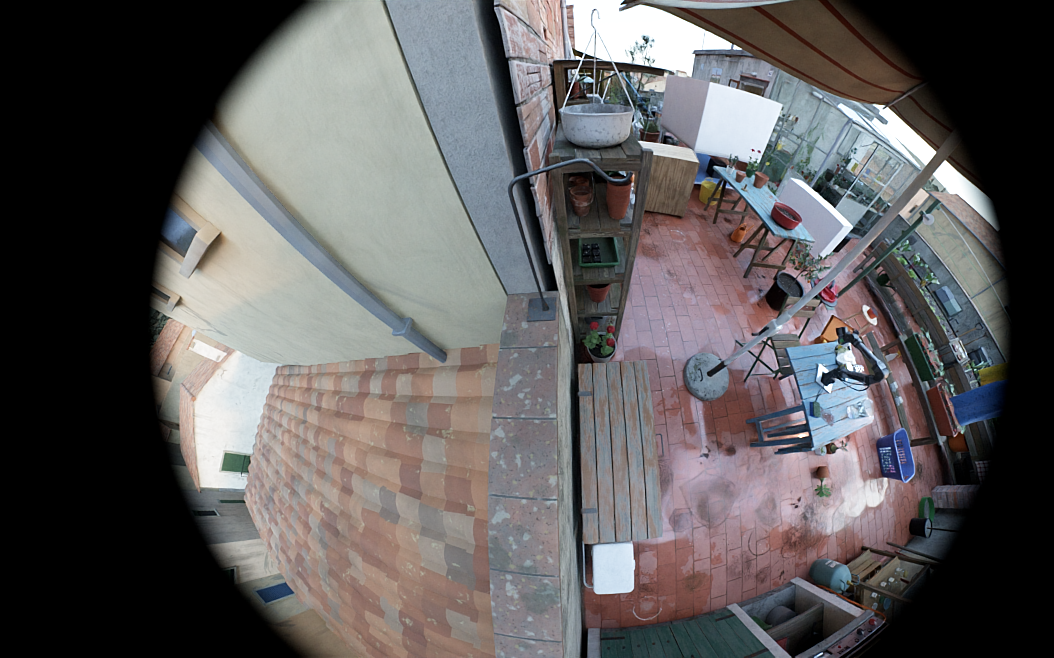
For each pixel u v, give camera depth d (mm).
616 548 995
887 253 1140
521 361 853
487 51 258
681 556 1135
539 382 810
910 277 1363
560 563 540
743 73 2642
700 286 2293
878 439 1202
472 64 263
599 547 1004
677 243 2642
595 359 1827
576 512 1289
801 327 1976
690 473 1450
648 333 2051
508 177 533
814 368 1048
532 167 522
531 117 461
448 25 179
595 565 946
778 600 729
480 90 318
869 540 742
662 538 1227
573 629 589
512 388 803
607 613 943
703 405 1699
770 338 1467
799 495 1193
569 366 1433
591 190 915
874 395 1450
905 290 1470
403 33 163
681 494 1379
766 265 2128
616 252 1285
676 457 1522
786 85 2052
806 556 897
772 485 1291
